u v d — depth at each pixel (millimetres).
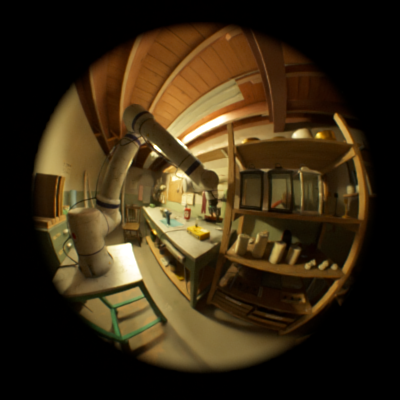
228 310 281
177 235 558
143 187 2659
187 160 313
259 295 236
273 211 316
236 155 447
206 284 592
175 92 427
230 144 443
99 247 120
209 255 468
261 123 699
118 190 296
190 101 586
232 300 313
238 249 415
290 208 253
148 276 642
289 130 388
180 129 736
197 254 364
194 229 609
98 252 106
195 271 364
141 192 2502
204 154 912
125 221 2077
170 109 681
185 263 414
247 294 282
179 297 472
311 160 218
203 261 420
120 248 285
